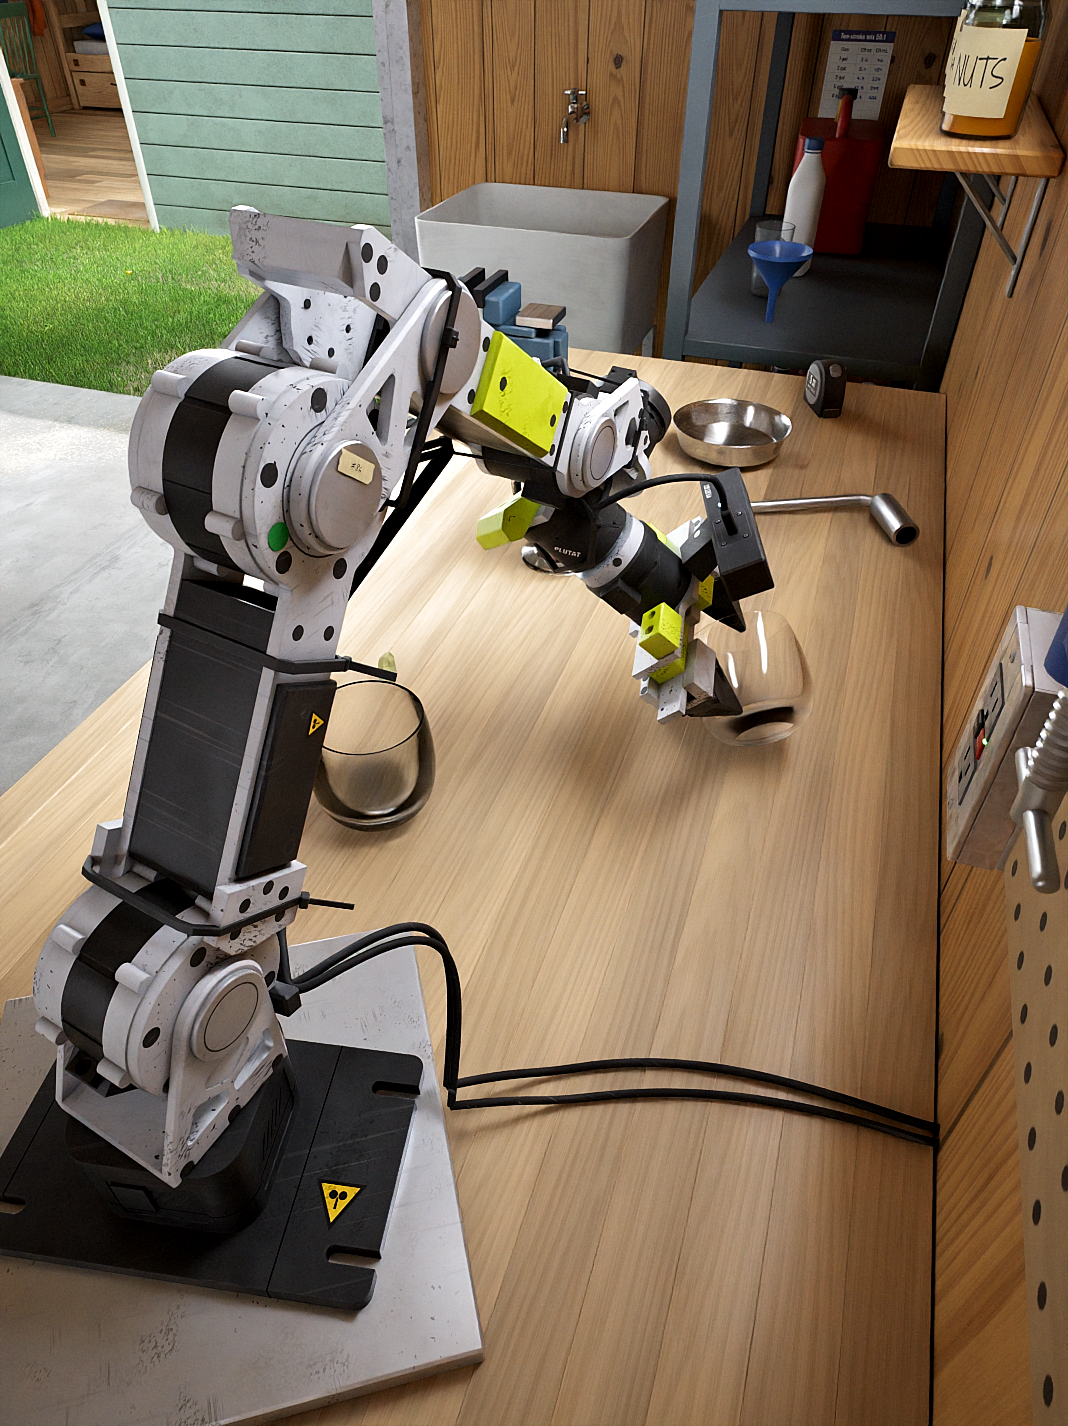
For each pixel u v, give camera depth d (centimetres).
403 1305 44.8
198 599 38.2
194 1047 38.7
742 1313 46.1
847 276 188.1
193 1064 39.5
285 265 34.4
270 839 39.4
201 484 33.6
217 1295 45.1
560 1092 54.8
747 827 70.9
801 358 155.7
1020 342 84.8
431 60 244.8
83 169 694.1
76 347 401.5
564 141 233.6
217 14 469.9
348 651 87.7
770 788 74.0
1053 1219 28.2
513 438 47.0
